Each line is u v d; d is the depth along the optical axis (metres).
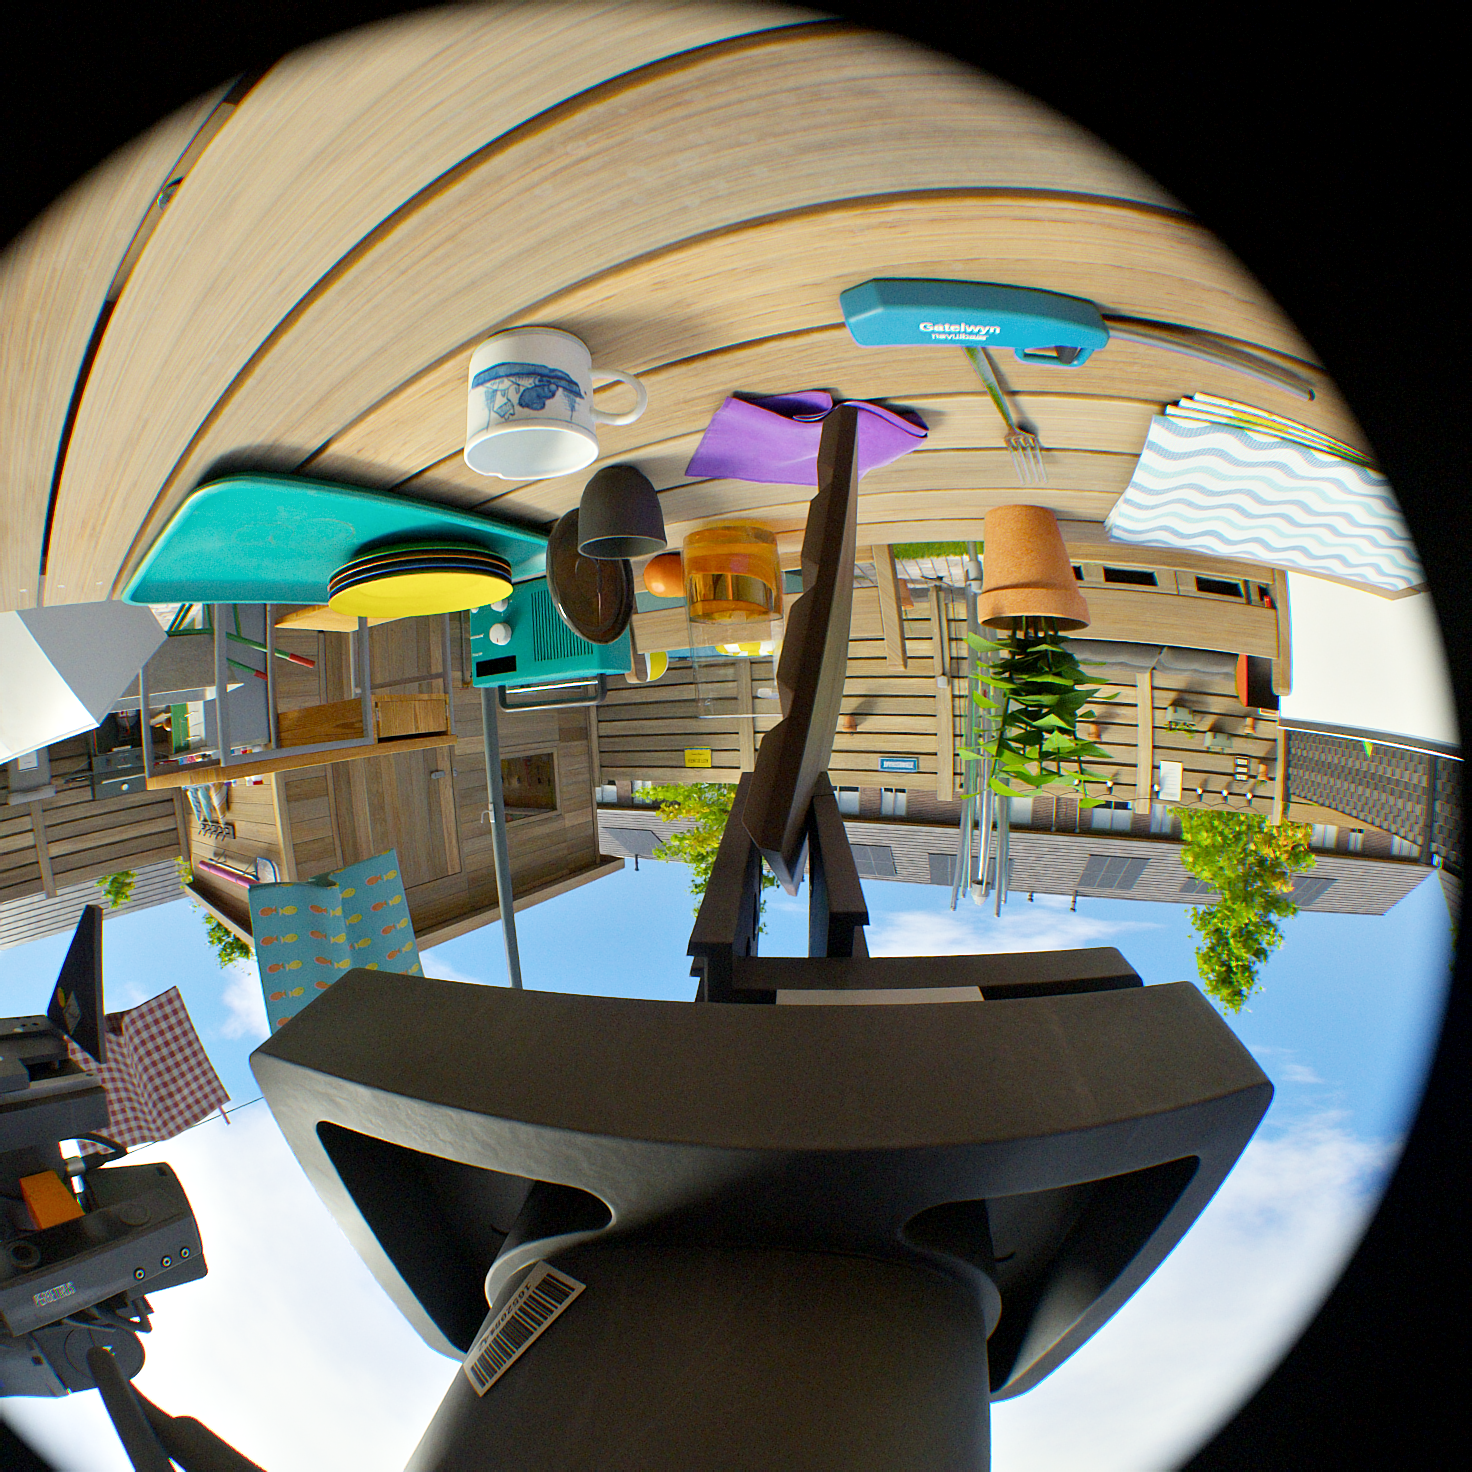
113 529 0.289
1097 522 0.379
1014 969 0.056
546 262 0.156
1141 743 2.941
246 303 0.132
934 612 3.683
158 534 0.333
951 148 0.060
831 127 0.068
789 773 0.066
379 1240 0.056
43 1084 0.151
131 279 0.083
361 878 1.574
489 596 0.645
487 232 0.131
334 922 1.428
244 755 1.269
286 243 0.106
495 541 0.559
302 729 1.843
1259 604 1.682
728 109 0.068
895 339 0.175
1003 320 0.136
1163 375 0.133
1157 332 0.100
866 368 0.232
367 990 0.060
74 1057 0.859
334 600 0.538
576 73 0.053
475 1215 0.069
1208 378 0.111
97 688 1.037
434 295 0.167
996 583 0.425
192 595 0.479
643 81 0.058
